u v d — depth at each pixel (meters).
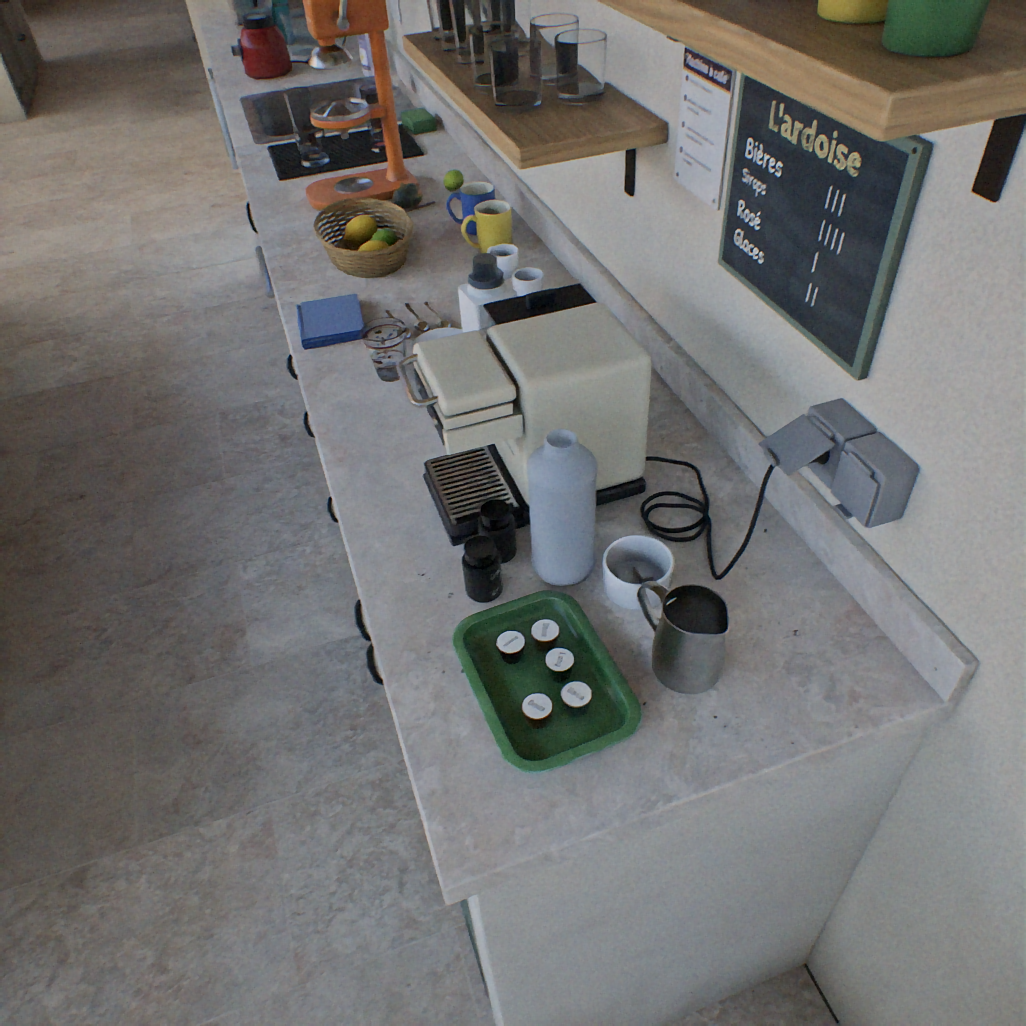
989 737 0.922
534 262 1.789
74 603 2.350
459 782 0.904
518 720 0.953
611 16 1.317
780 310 1.060
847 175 0.877
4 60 5.429
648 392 1.098
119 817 1.866
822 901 1.341
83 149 5.138
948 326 0.821
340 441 1.360
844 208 0.895
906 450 0.927
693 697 0.968
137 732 2.027
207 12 3.708
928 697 0.953
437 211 2.009
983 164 0.723
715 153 1.127
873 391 0.954
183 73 6.275
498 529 1.099
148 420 2.987
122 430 2.950
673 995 1.403
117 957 1.647
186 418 2.984
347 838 1.804
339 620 2.256
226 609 2.306
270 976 1.607
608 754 0.920
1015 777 0.899
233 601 2.326
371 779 1.904
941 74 0.521
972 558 0.874
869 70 0.534
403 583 1.123
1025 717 0.862
